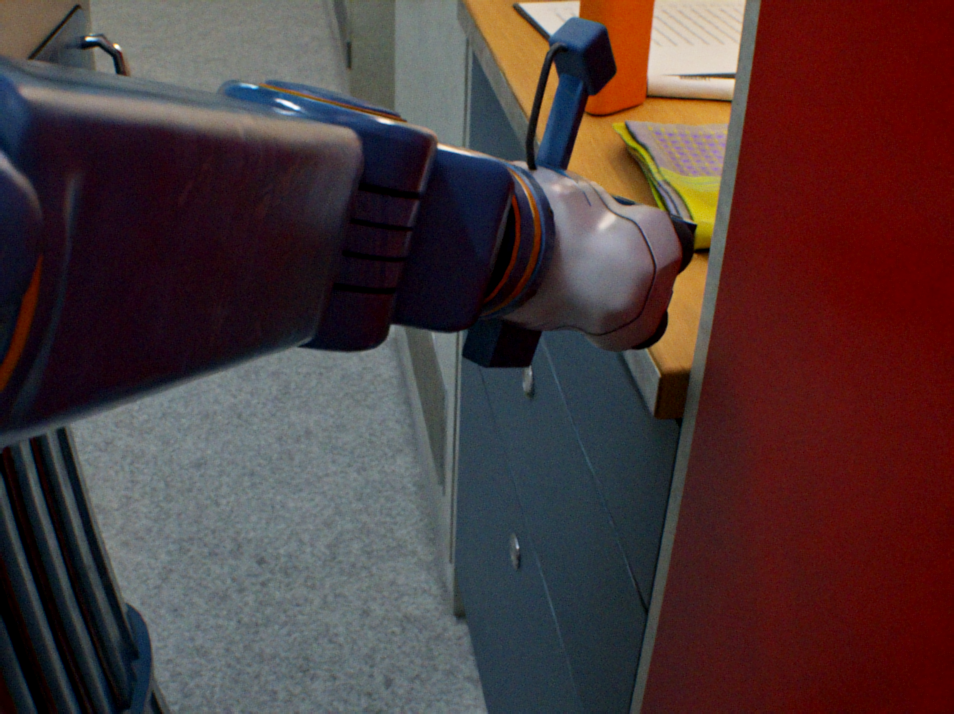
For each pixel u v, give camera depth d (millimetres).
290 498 1860
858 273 415
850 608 436
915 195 371
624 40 865
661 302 452
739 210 524
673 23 1086
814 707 471
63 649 709
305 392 2097
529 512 1064
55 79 173
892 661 403
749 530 536
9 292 146
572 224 433
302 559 1747
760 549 524
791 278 474
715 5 1144
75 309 183
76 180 171
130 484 1872
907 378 385
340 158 286
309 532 1797
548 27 1058
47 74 181
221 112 226
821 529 459
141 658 853
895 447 396
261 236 251
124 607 847
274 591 1689
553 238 423
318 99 331
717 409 569
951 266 353
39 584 678
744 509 541
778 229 483
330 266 304
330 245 298
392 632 1633
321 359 2184
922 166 365
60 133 164
